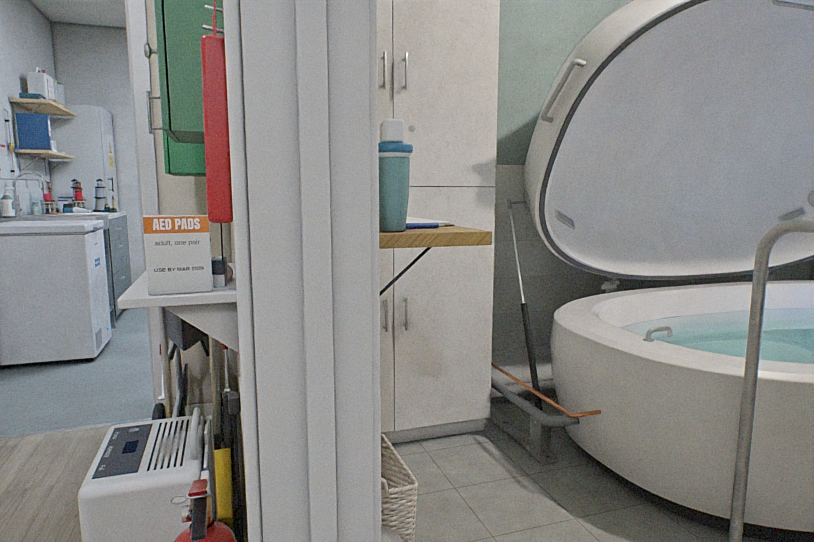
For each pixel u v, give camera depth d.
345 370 0.582
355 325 0.579
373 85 0.555
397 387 2.259
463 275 2.284
